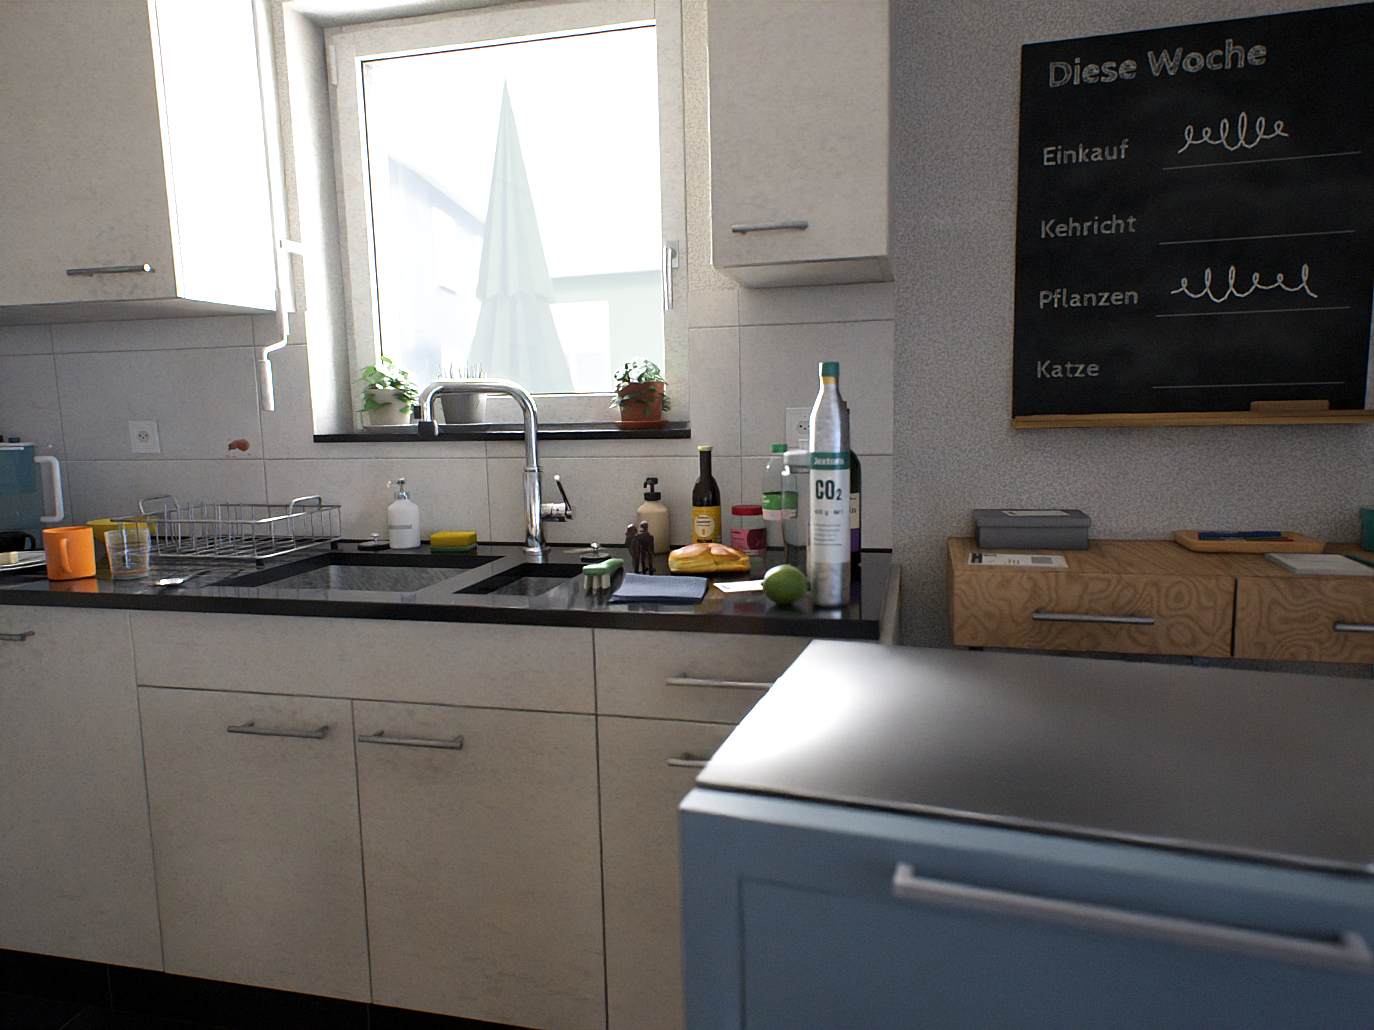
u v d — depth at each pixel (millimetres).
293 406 2217
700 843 791
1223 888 653
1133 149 1701
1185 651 1451
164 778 1709
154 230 1840
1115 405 1764
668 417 2129
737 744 923
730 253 1566
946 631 1913
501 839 1549
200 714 1670
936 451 1871
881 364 1867
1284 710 989
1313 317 1666
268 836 1668
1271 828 727
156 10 1796
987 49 1753
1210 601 1433
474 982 1599
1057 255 1755
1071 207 1739
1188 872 671
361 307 2287
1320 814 750
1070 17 1712
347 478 2207
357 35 2196
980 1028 727
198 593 1632
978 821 758
